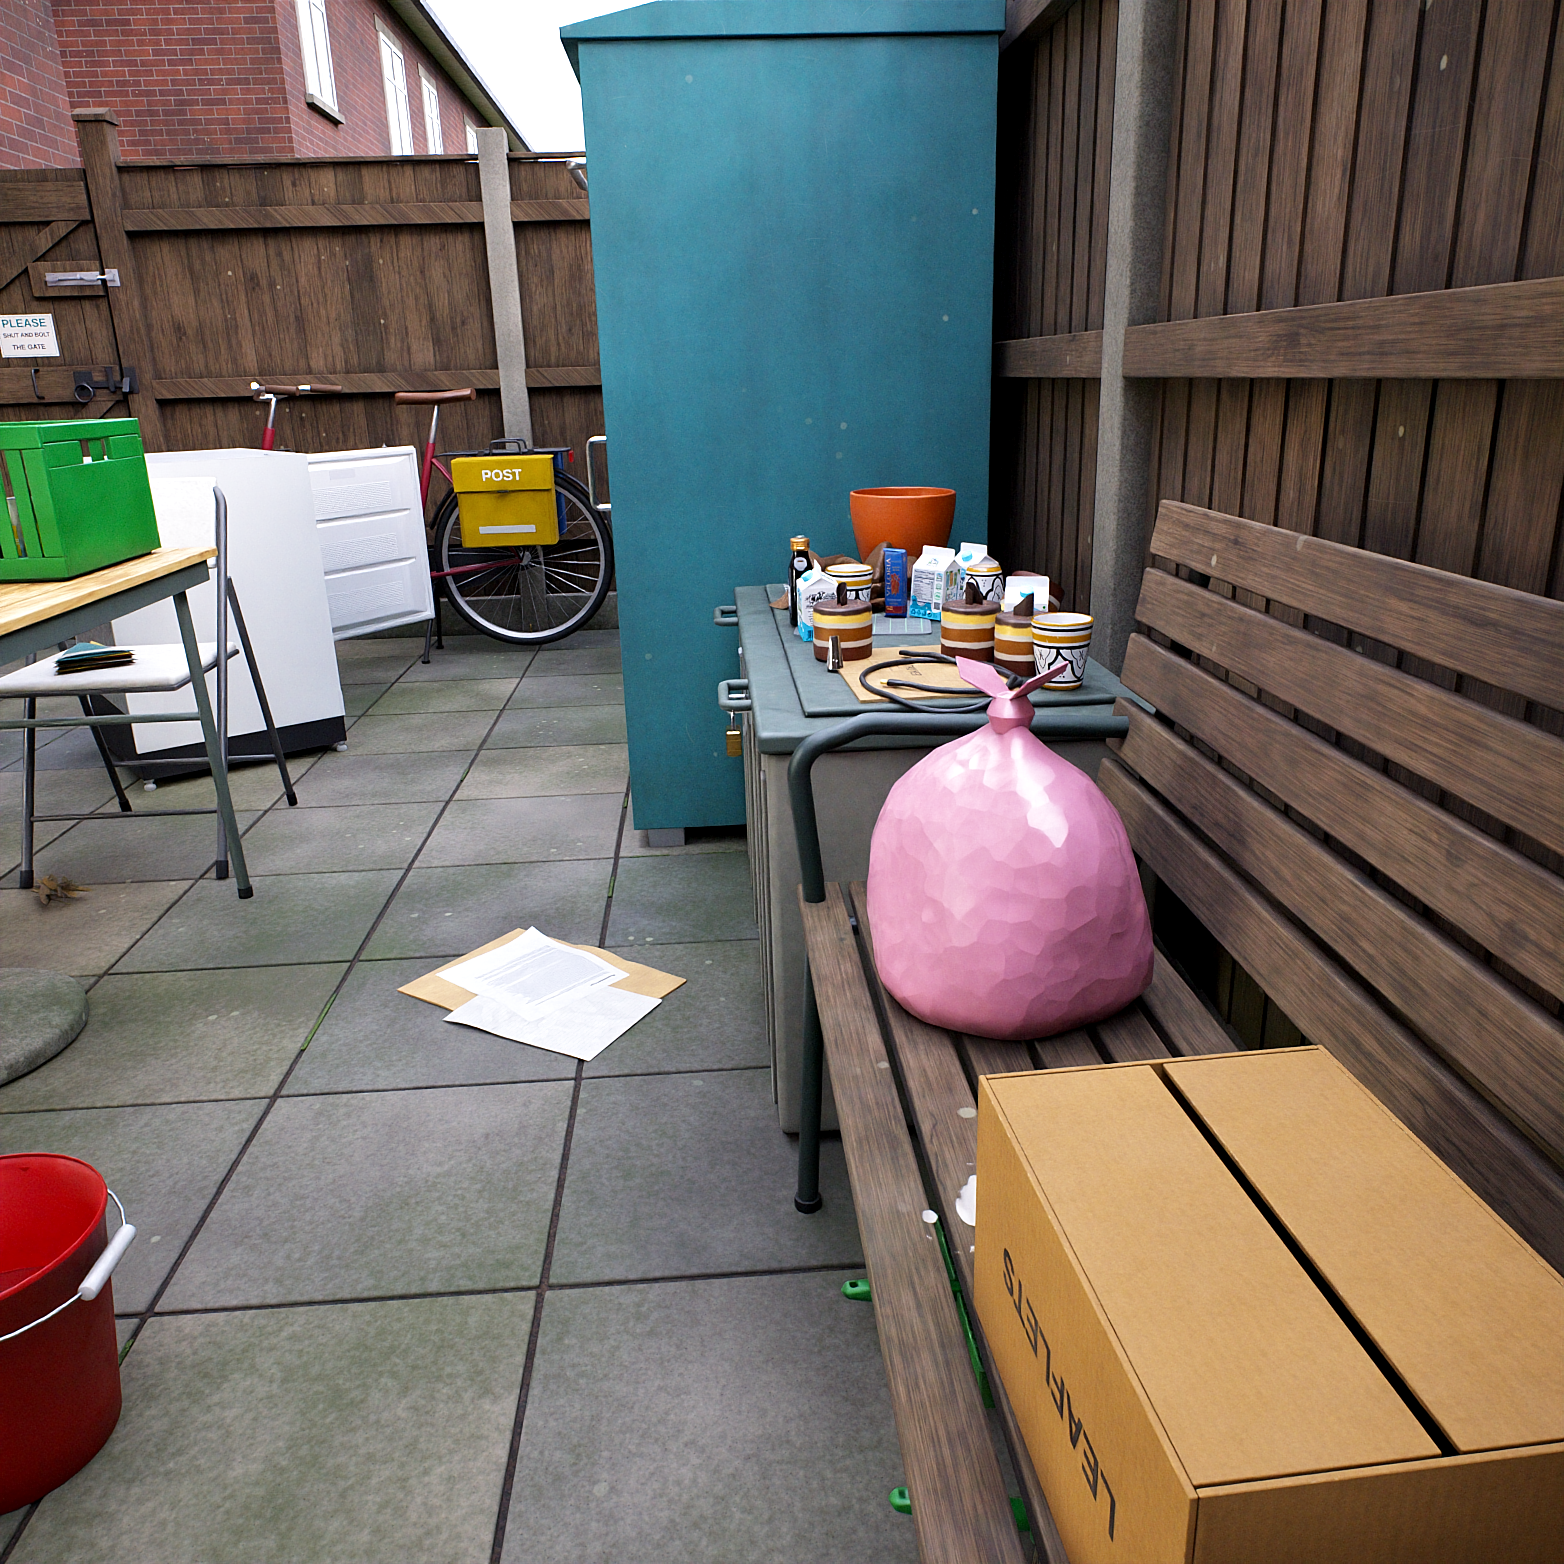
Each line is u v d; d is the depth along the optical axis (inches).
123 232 180.76
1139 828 51.64
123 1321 55.06
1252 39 56.94
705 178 91.79
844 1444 47.58
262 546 129.72
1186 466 67.24
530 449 177.41
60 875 106.56
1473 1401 19.88
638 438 97.25
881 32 89.17
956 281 95.15
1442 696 32.60
